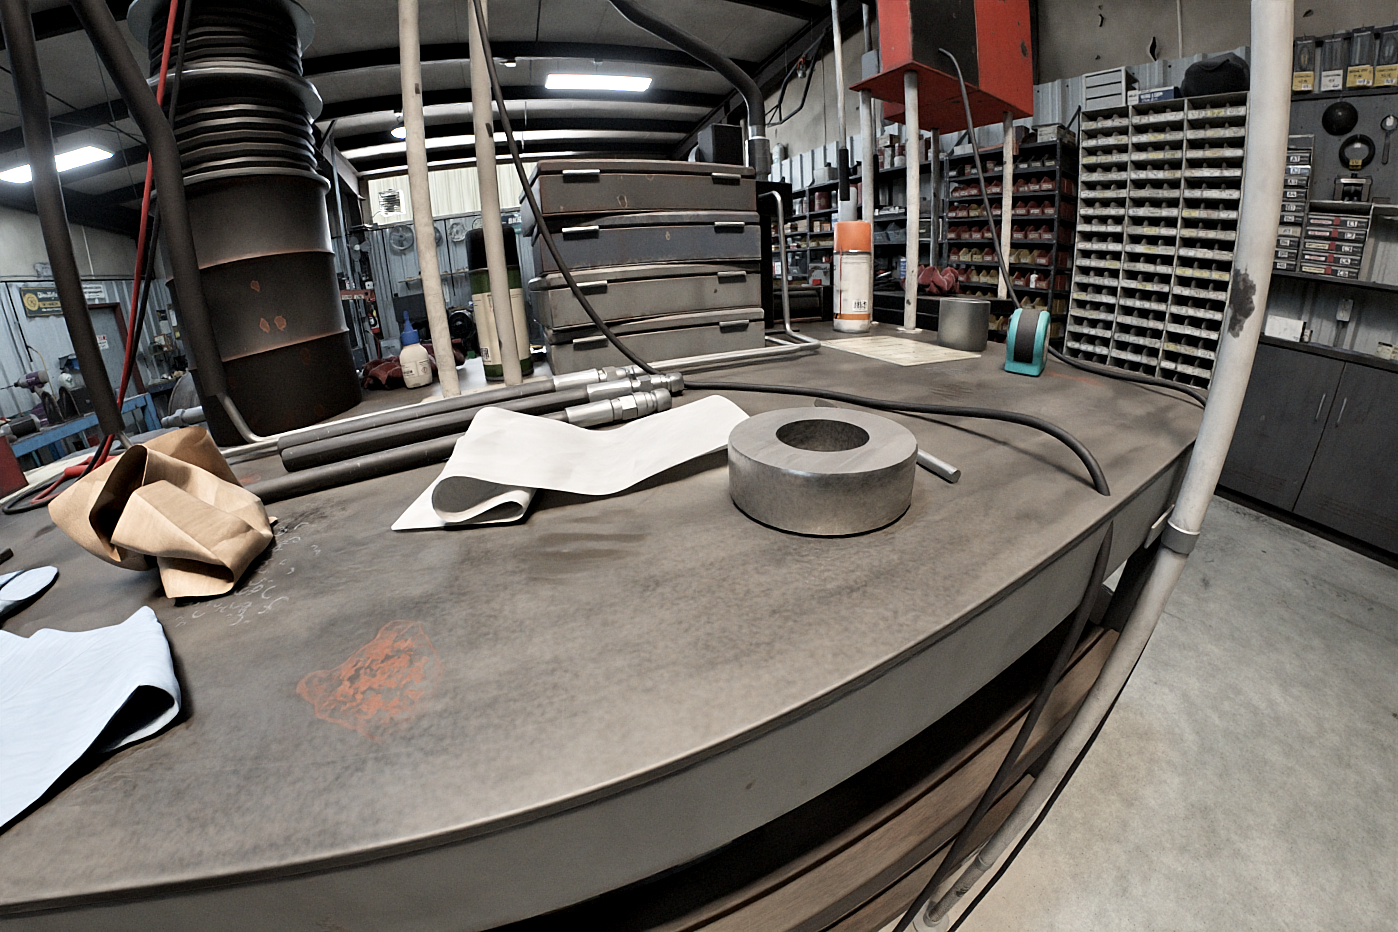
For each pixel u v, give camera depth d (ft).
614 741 0.355
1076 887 1.811
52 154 0.543
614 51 14.266
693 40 1.889
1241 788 1.938
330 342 1.467
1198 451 0.752
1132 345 7.044
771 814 0.457
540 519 0.725
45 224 0.575
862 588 0.529
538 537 0.673
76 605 0.430
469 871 0.294
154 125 0.659
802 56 12.840
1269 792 1.820
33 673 0.284
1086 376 1.504
